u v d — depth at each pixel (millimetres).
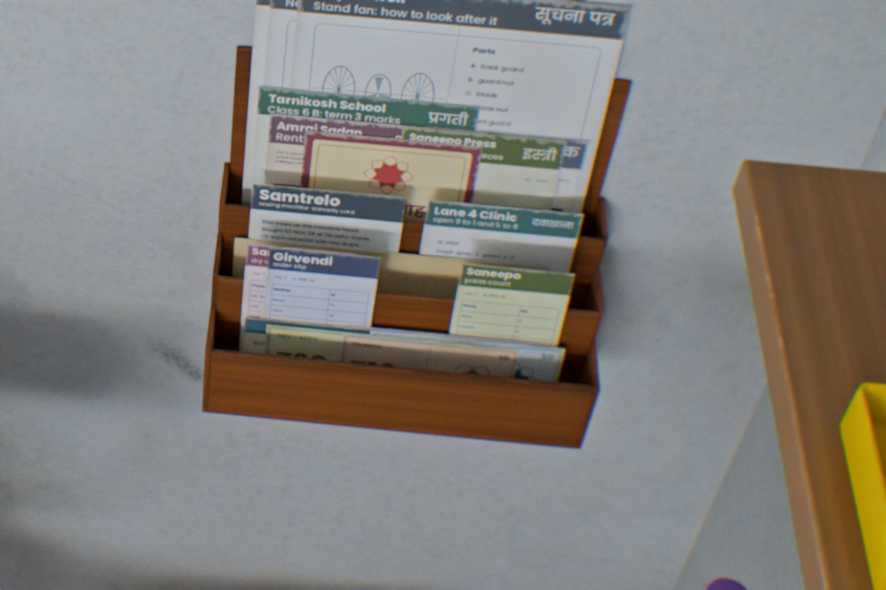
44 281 1277
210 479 1437
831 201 601
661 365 1263
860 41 1025
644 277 1197
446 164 1111
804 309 563
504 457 1367
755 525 1254
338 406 1141
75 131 1160
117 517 1495
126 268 1255
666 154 1111
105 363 1339
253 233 1142
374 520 1452
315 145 1113
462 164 1109
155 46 1096
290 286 1117
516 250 1125
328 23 1057
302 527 1473
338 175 1127
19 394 1382
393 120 1098
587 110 1077
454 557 1479
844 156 1094
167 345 1314
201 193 1189
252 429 1379
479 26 1045
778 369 550
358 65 1075
